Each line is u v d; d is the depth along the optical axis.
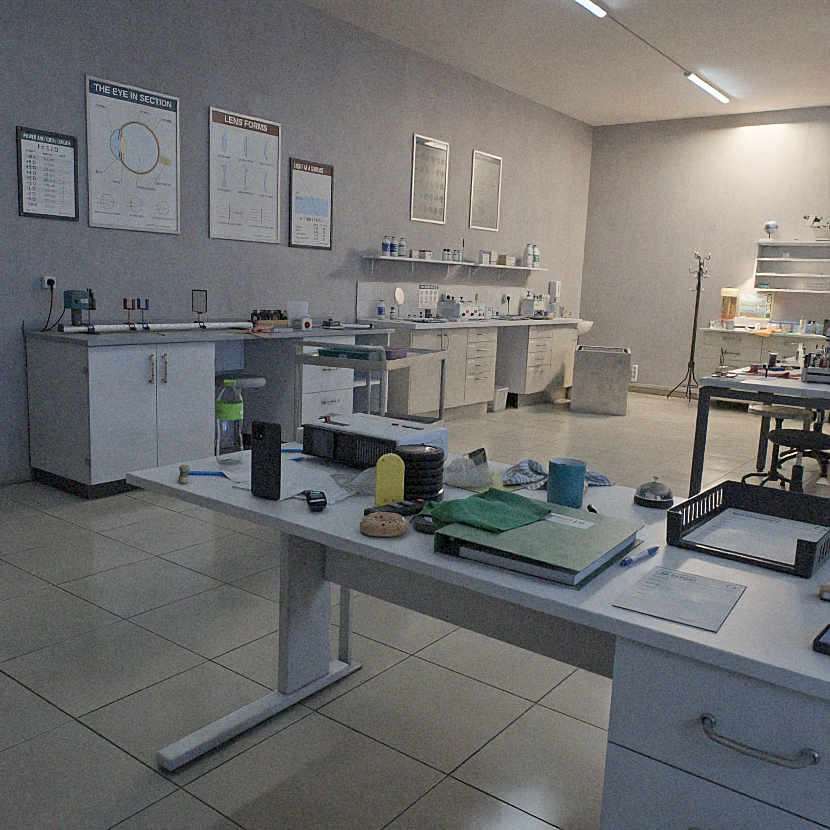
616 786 1.187
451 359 6.782
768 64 6.734
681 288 9.175
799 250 8.390
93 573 3.214
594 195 9.683
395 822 1.813
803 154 8.277
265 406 5.552
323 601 2.336
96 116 4.576
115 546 3.536
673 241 9.173
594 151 9.624
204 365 4.647
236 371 5.665
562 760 2.077
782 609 1.196
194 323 4.984
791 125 8.315
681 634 1.093
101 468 4.199
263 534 3.784
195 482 1.776
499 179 8.071
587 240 9.799
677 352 9.282
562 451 5.984
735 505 1.723
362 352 3.591
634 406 8.455
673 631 1.102
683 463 5.743
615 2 5.429
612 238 9.605
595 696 2.411
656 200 9.239
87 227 4.628
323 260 6.217
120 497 4.297
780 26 5.773
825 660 1.033
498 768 2.032
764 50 6.354
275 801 1.868
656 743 1.141
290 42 5.660
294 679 2.279
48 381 4.309
